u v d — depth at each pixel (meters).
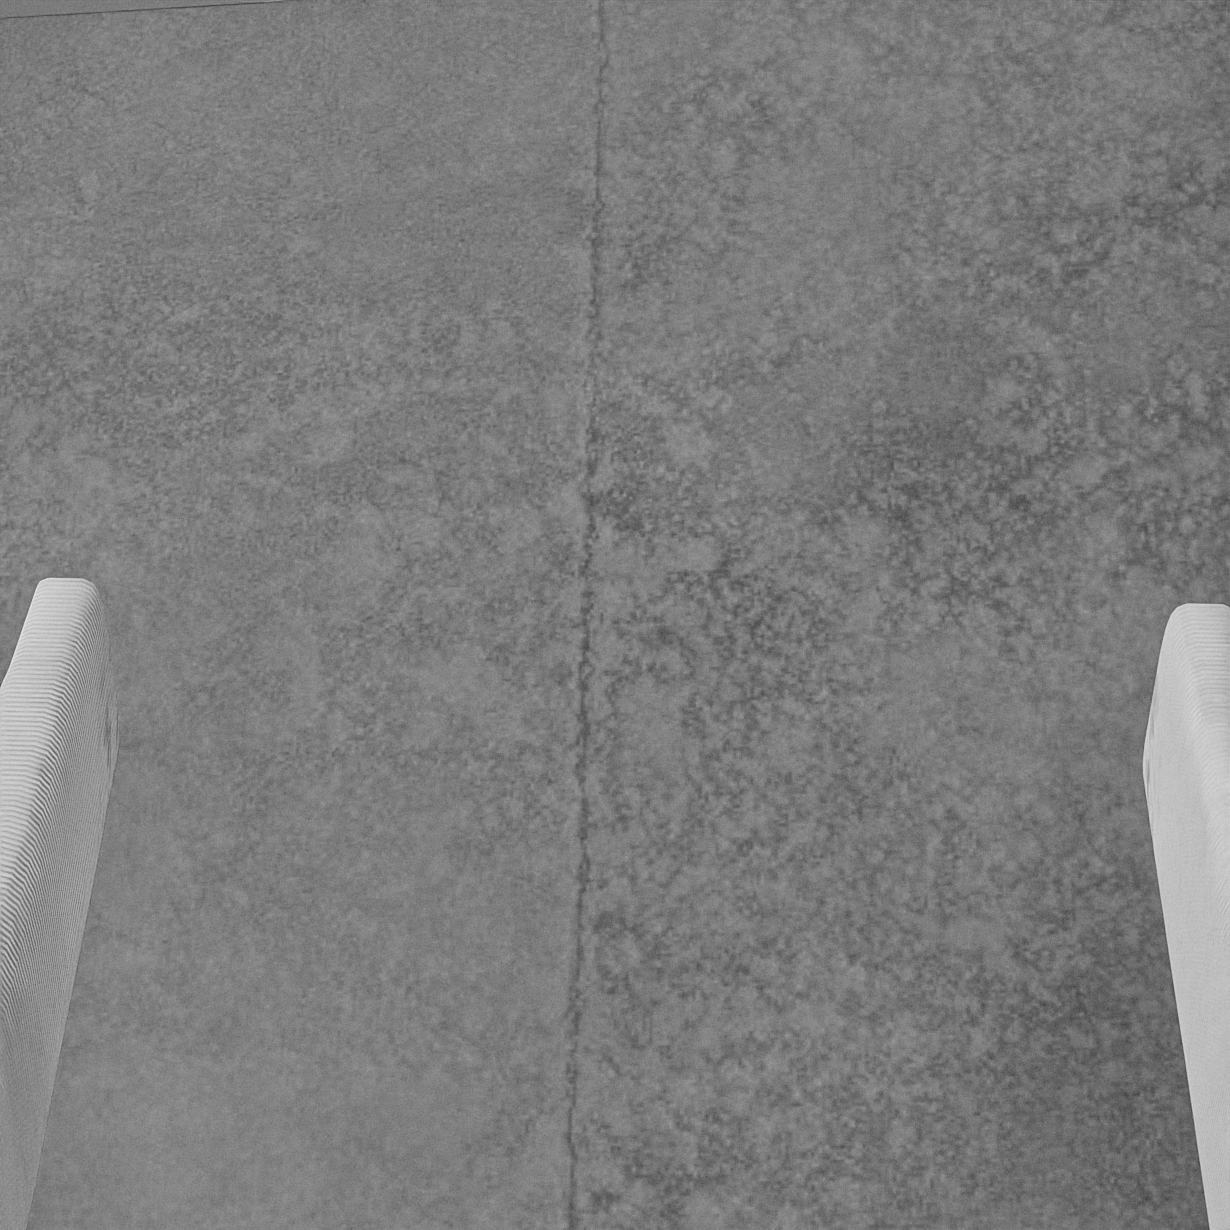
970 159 0.695
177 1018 0.632
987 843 0.621
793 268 0.689
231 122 0.732
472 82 0.726
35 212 0.729
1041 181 0.690
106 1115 0.624
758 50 0.717
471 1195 0.605
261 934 0.637
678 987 0.618
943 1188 0.591
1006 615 0.643
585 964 0.623
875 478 0.662
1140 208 0.682
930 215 0.690
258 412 0.694
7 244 0.726
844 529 0.658
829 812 0.630
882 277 0.685
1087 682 0.634
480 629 0.661
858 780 0.632
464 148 0.718
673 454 0.673
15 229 0.727
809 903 0.622
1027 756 0.628
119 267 0.718
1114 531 0.648
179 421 0.696
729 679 0.647
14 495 0.694
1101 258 0.678
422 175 0.716
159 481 0.690
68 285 0.718
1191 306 0.669
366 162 0.720
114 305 0.713
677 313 0.689
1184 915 0.165
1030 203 0.687
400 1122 0.614
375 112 0.726
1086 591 0.643
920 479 0.661
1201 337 0.666
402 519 0.676
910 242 0.688
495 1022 0.621
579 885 0.631
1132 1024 0.600
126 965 0.639
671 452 0.673
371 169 0.719
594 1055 0.614
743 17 0.722
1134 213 0.682
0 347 0.713
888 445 0.666
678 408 0.678
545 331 0.692
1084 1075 0.597
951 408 0.667
